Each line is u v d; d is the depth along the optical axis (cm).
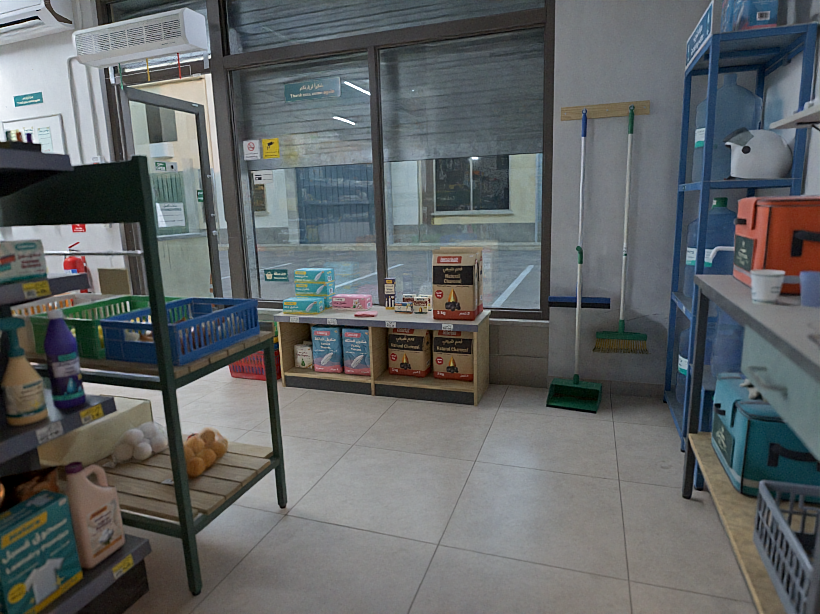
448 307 289.7
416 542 174.3
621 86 269.0
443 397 296.7
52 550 125.6
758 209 143.0
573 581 153.7
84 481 136.1
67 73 386.4
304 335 351.9
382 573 159.9
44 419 128.3
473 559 164.9
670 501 192.5
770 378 104.3
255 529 183.9
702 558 161.2
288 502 200.5
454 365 301.2
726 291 147.2
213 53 349.4
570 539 173.0
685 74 251.9
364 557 167.5
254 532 182.2
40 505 124.7
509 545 171.1
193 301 188.2
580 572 157.3
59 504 127.3
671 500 193.1
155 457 189.5
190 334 149.2
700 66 244.0
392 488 208.3
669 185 270.6
